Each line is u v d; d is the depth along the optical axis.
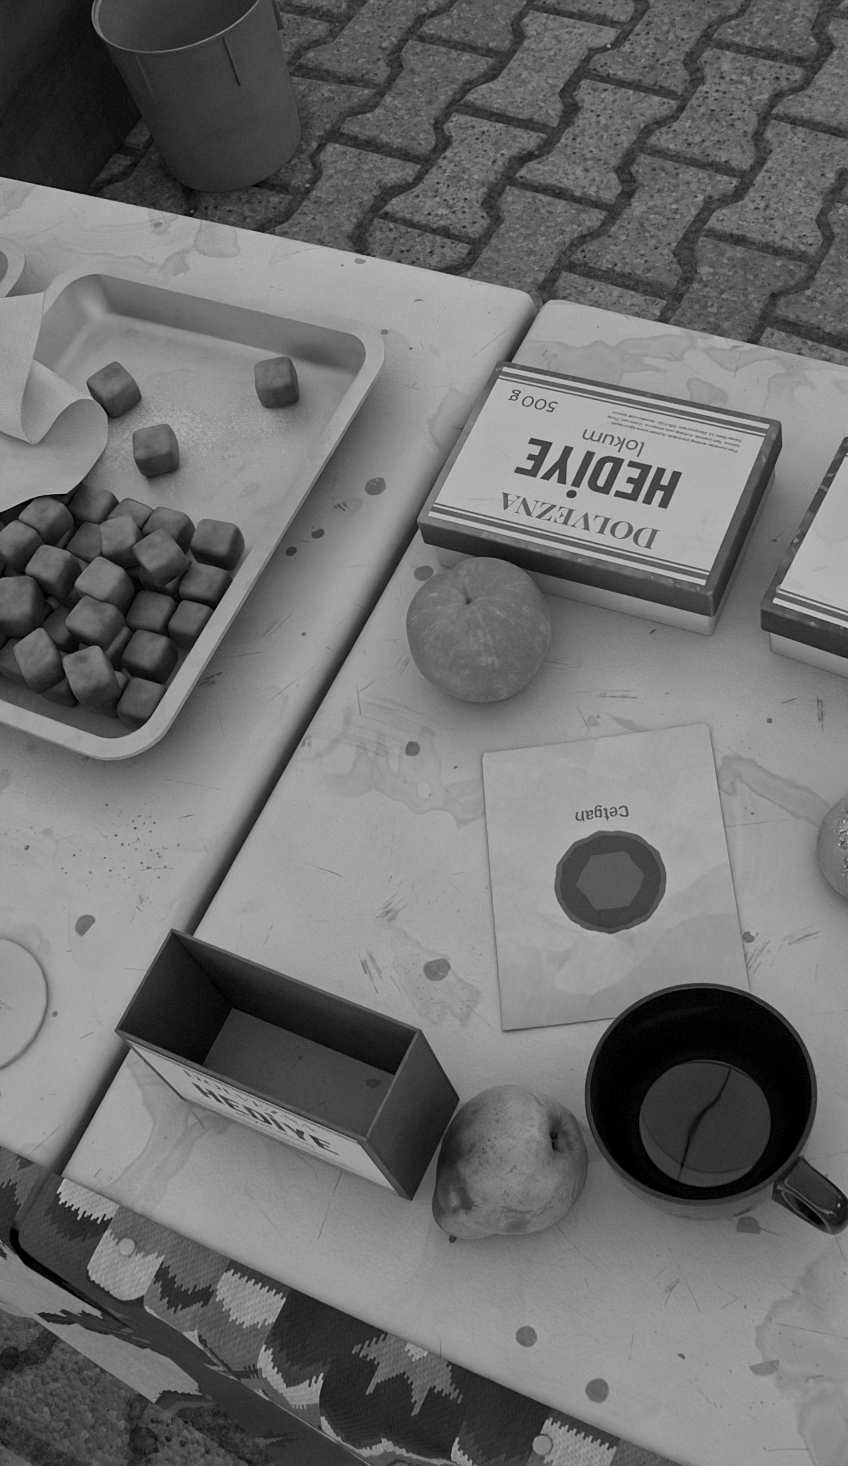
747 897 0.957
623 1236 0.871
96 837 1.050
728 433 1.061
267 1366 0.867
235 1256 0.900
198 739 1.074
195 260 1.300
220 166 2.386
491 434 1.093
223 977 0.920
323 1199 0.908
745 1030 0.873
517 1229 0.848
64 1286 1.018
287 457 1.179
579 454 1.073
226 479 1.178
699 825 0.983
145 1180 0.930
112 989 0.994
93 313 1.274
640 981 0.941
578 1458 0.815
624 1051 0.870
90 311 1.273
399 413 1.185
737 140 2.311
